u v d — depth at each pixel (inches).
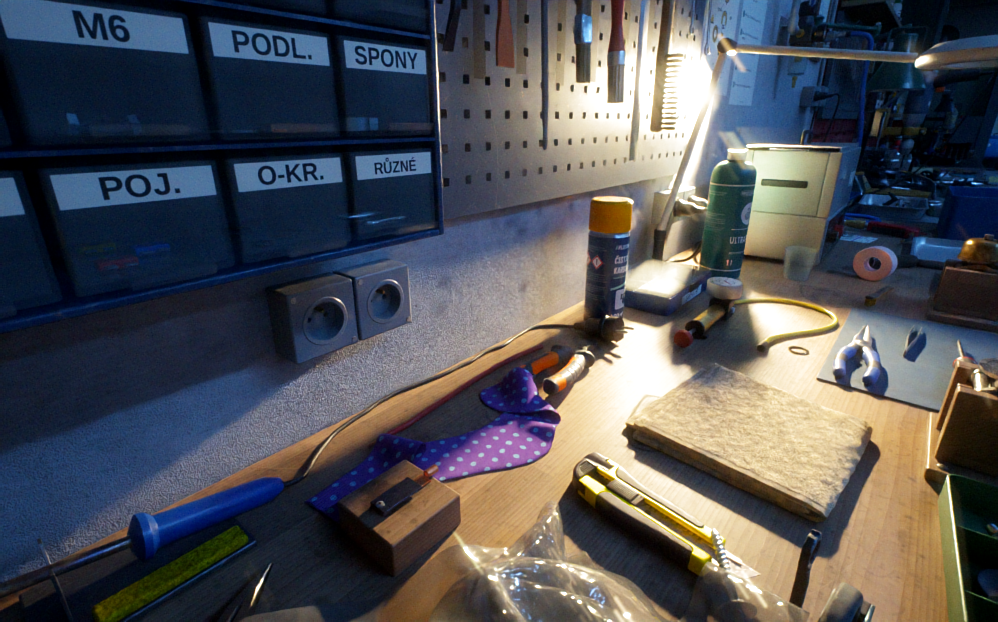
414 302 24.29
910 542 15.18
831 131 103.94
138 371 15.86
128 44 9.33
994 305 30.44
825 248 43.33
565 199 32.46
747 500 16.90
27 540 14.63
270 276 18.48
